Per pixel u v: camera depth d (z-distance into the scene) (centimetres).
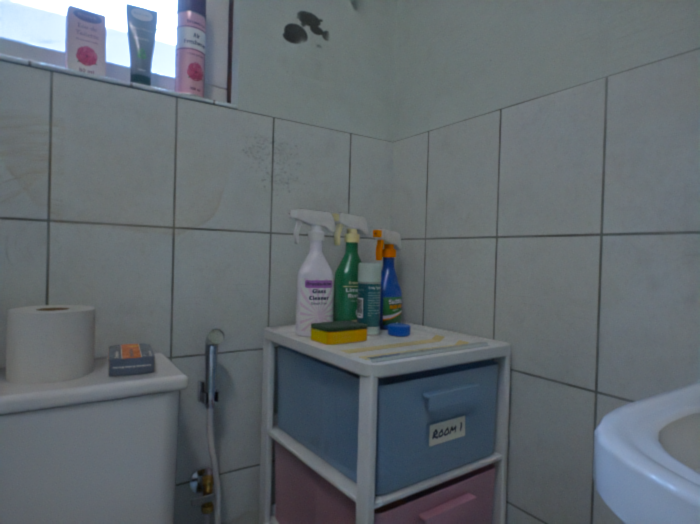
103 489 64.0
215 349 86.0
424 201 105.2
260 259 96.2
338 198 106.6
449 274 98.2
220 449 92.4
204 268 89.7
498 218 87.7
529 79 82.5
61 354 64.1
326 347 79.9
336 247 106.6
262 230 96.3
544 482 78.7
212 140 89.9
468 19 94.9
